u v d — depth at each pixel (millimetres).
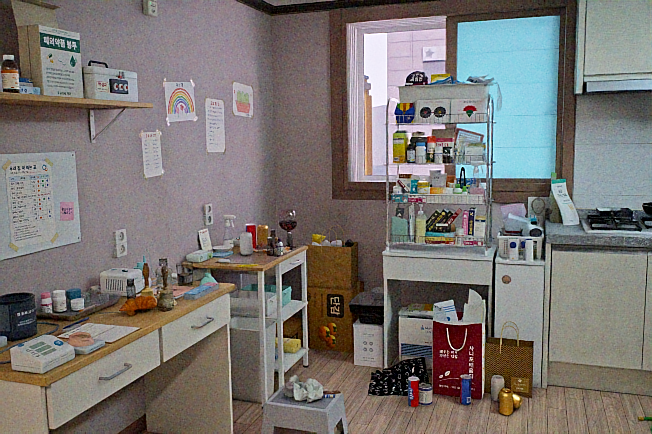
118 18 2666
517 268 3263
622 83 3214
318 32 4068
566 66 3591
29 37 2072
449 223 3522
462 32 3791
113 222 2671
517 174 3793
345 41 3999
